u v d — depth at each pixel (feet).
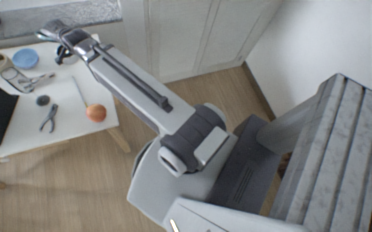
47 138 2.667
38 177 4.634
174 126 1.483
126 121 5.393
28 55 3.089
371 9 2.952
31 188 4.531
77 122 2.795
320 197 0.914
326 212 0.891
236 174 1.916
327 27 3.627
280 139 1.784
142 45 4.195
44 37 2.331
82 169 4.803
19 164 4.699
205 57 5.291
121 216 4.504
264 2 4.138
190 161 1.384
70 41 1.932
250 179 1.907
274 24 4.797
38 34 2.353
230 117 5.775
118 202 4.608
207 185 1.879
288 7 4.301
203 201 1.820
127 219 4.493
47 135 2.682
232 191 1.847
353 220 0.890
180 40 4.379
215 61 5.658
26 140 2.628
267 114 5.898
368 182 0.967
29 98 2.858
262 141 1.996
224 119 1.609
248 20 4.516
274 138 1.827
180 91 5.937
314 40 3.931
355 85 1.199
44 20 3.187
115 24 3.494
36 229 4.242
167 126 1.482
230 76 6.346
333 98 1.143
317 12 3.730
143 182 1.829
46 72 3.047
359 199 0.946
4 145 2.576
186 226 0.859
